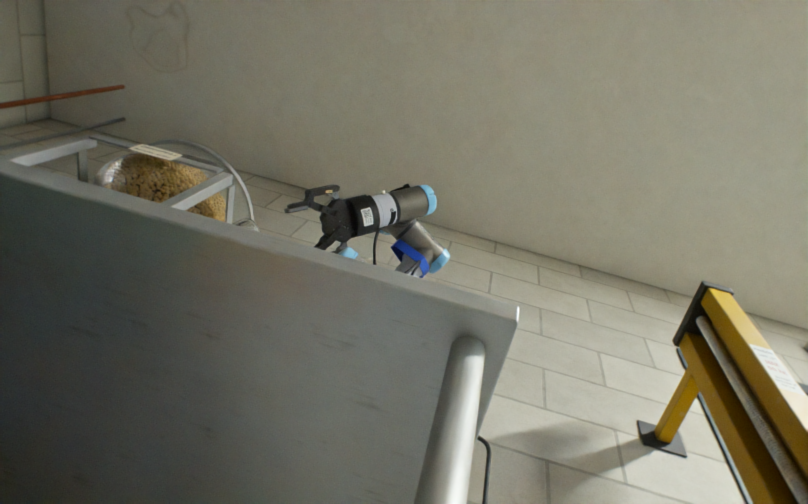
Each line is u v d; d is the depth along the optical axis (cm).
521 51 224.7
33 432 82.8
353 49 236.1
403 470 72.7
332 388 69.4
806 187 225.6
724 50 211.6
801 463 92.1
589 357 183.6
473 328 62.5
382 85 239.9
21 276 71.3
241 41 243.1
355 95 243.7
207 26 243.2
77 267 69.1
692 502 133.4
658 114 224.8
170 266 66.5
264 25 238.7
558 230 251.5
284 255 63.2
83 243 67.5
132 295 69.3
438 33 227.6
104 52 256.3
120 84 261.1
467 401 52.5
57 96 223.3
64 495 87.4
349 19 231.6
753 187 229.3
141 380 74.7
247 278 65.2
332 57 239.0
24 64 250.9
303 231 221.5
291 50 240.9
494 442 136.9
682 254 245.6
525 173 244.0
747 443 109.8
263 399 72.2
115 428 79.3
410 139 247.1
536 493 125.0
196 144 133.0
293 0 232.5
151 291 68.5
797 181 225.3
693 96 219.9
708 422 165.2
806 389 195.0
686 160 229.8
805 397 103.2
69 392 78.1
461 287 208.4
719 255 242.9
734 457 111.2
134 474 82.5
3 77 242.4
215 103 256.5
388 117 245.0
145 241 65.8
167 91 258.4
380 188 258.7
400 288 62.3
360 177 258.3
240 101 254.0
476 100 235.5
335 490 76.4
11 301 73.3
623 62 219.6
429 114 241.3
